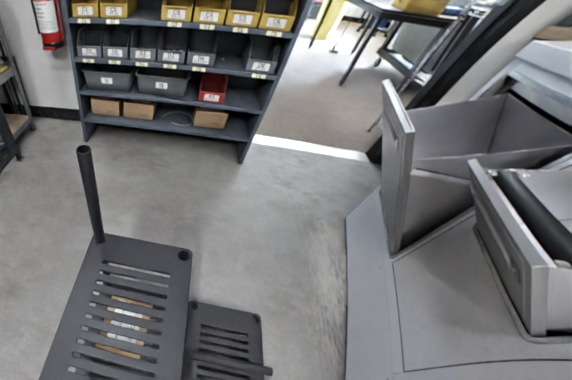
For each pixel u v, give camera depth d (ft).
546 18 2.994
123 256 2.327
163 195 4.896
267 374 2.754
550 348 1.292
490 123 2.344
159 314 1.988
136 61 4.280
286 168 5.365
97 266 2.267
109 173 5.325
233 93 4.858
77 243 4.234
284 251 4.057
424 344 2.040
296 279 3.739
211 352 3.145
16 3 4.678
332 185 5.022
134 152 5.765
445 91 3.940
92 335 1.895
